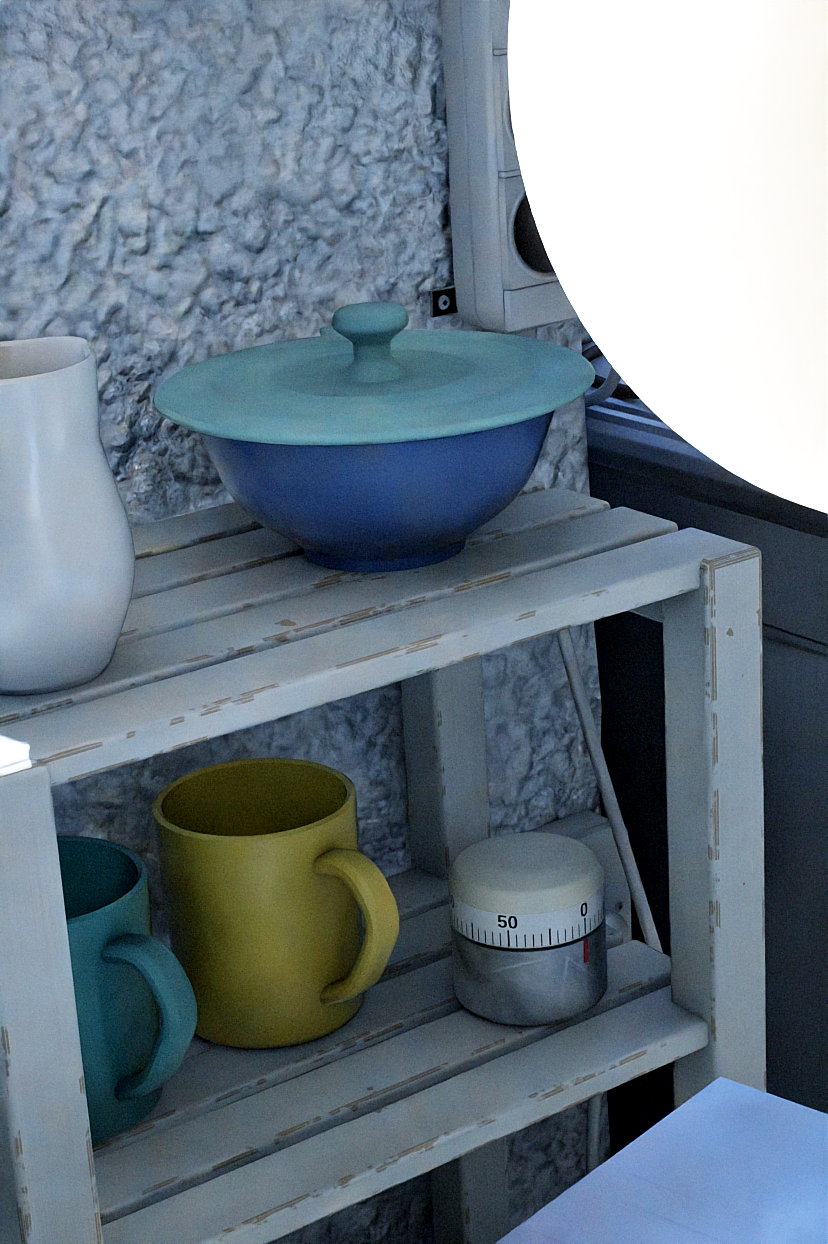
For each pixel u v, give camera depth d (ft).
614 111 0.801
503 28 3.286
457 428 2.744
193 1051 3.166
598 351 4.185
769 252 0.773
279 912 3.059
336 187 3.352
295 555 3.075
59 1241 2.584
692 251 0.795
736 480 3.607
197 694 2.592
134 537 3.156
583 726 3.672
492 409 2.799
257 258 3.301
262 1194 2.816
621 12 0.790
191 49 3.167
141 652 2.730
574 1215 2.117
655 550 2.982
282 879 3.045
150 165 3.168
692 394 0.847
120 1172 2.878
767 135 0.756
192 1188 2.837
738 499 3.617
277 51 3.246
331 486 2.817
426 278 3.485
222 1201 2.806
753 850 3.096
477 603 2.828
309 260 3.357
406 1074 3.059
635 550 2.987
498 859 3.164
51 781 2.461
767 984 3.994
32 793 2.431
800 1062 3.972
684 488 3.755
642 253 0.815
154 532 3.173
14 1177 2.539
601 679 4.166
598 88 0.806
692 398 0.849
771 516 3.611
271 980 3.090
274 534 3.135
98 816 3.366
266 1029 3.114
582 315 0.898
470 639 2.751
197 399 2.925
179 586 2.981
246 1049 3.143
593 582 2.878
